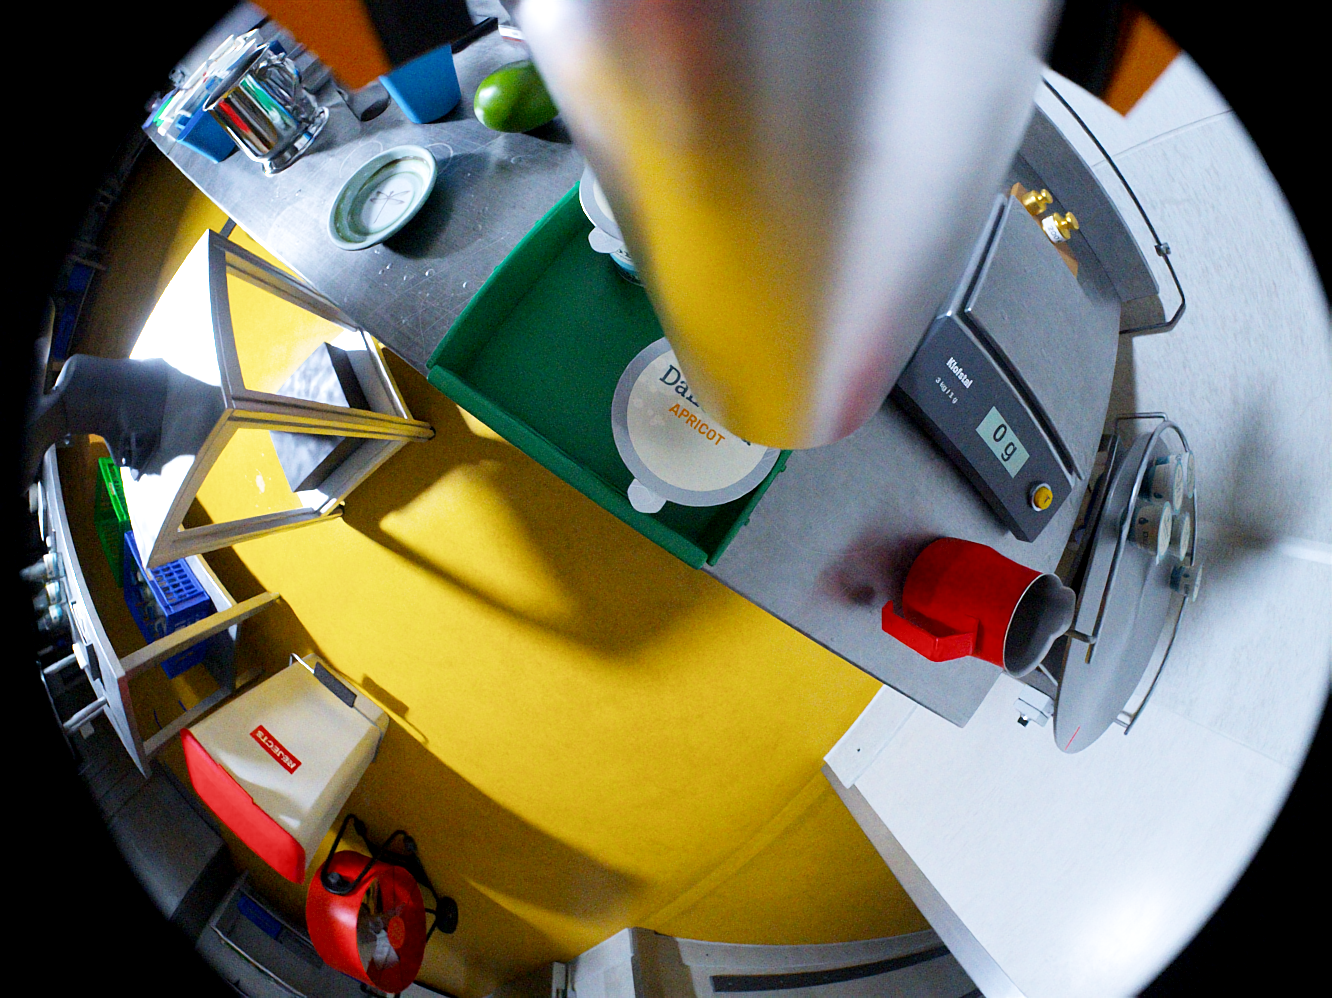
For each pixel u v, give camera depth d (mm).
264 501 897
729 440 174
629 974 984
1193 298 221
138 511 236
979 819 659
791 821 1285
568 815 1145
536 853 1142
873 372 52
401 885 948
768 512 268
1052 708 556
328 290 204
